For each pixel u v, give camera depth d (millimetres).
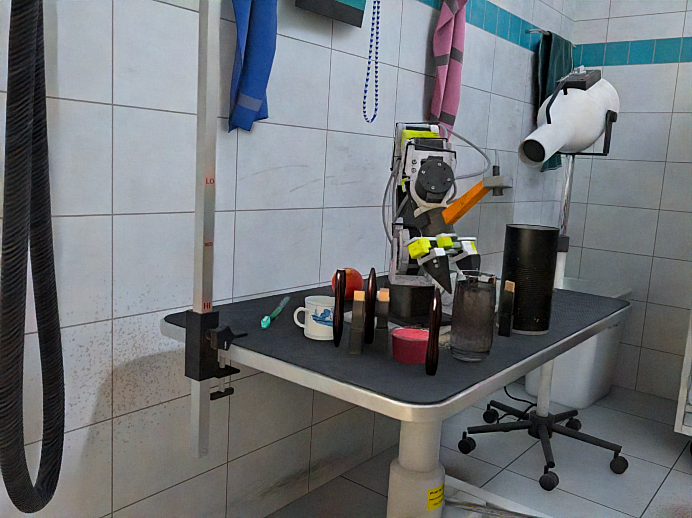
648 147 2647
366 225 1792
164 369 1308
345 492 1770
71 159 1090
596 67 2751
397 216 1152
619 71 2693
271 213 1488
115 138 1149
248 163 1410
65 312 1121
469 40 2100
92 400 1187
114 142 1149
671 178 2602
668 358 2667
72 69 1069
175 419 1349
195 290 1009
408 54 1836
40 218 976
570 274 2898
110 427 1226
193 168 1294
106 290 1178
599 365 2521
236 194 1395
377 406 838
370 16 1674
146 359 1270
